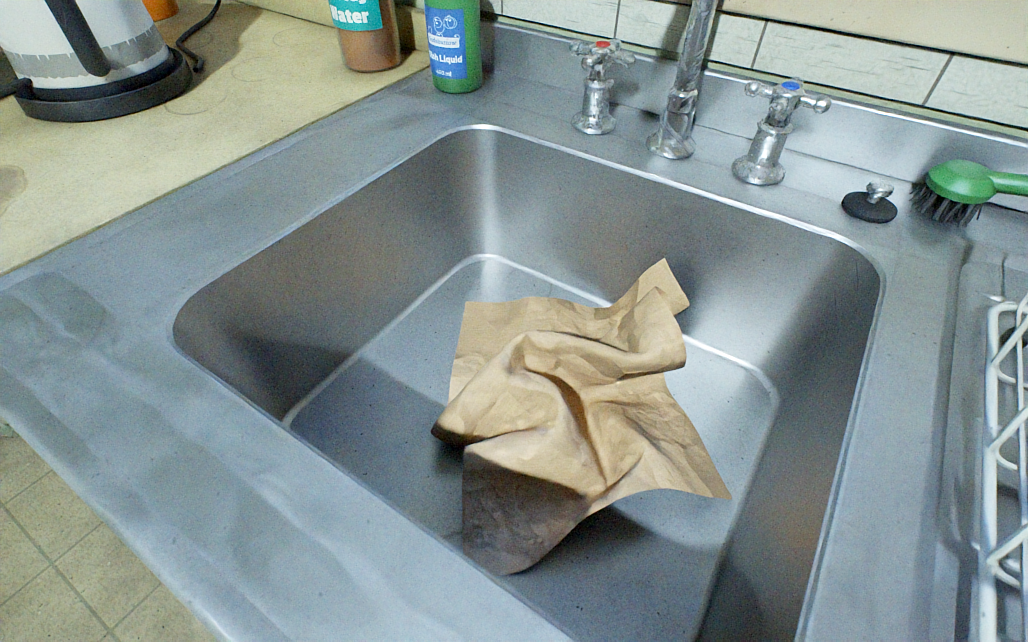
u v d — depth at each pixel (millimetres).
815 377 444
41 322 359
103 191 471
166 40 743
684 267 534
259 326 445
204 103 600
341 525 263
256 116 577
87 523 1158
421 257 600
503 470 424
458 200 618
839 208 462
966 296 393
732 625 321
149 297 377
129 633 1009
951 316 373
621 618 387
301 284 467
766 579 305
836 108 487
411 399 523
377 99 612
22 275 391
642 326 445
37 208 451
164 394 318
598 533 431
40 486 1217
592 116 551
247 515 266
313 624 232
